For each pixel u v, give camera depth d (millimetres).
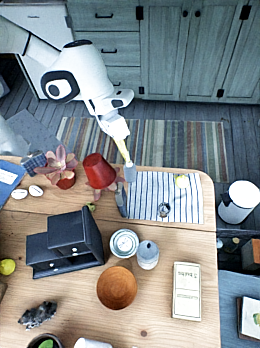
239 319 948
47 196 963
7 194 970
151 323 724
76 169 1018
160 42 1693
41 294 785
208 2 1446
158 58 1795
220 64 1767
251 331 908
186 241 837
